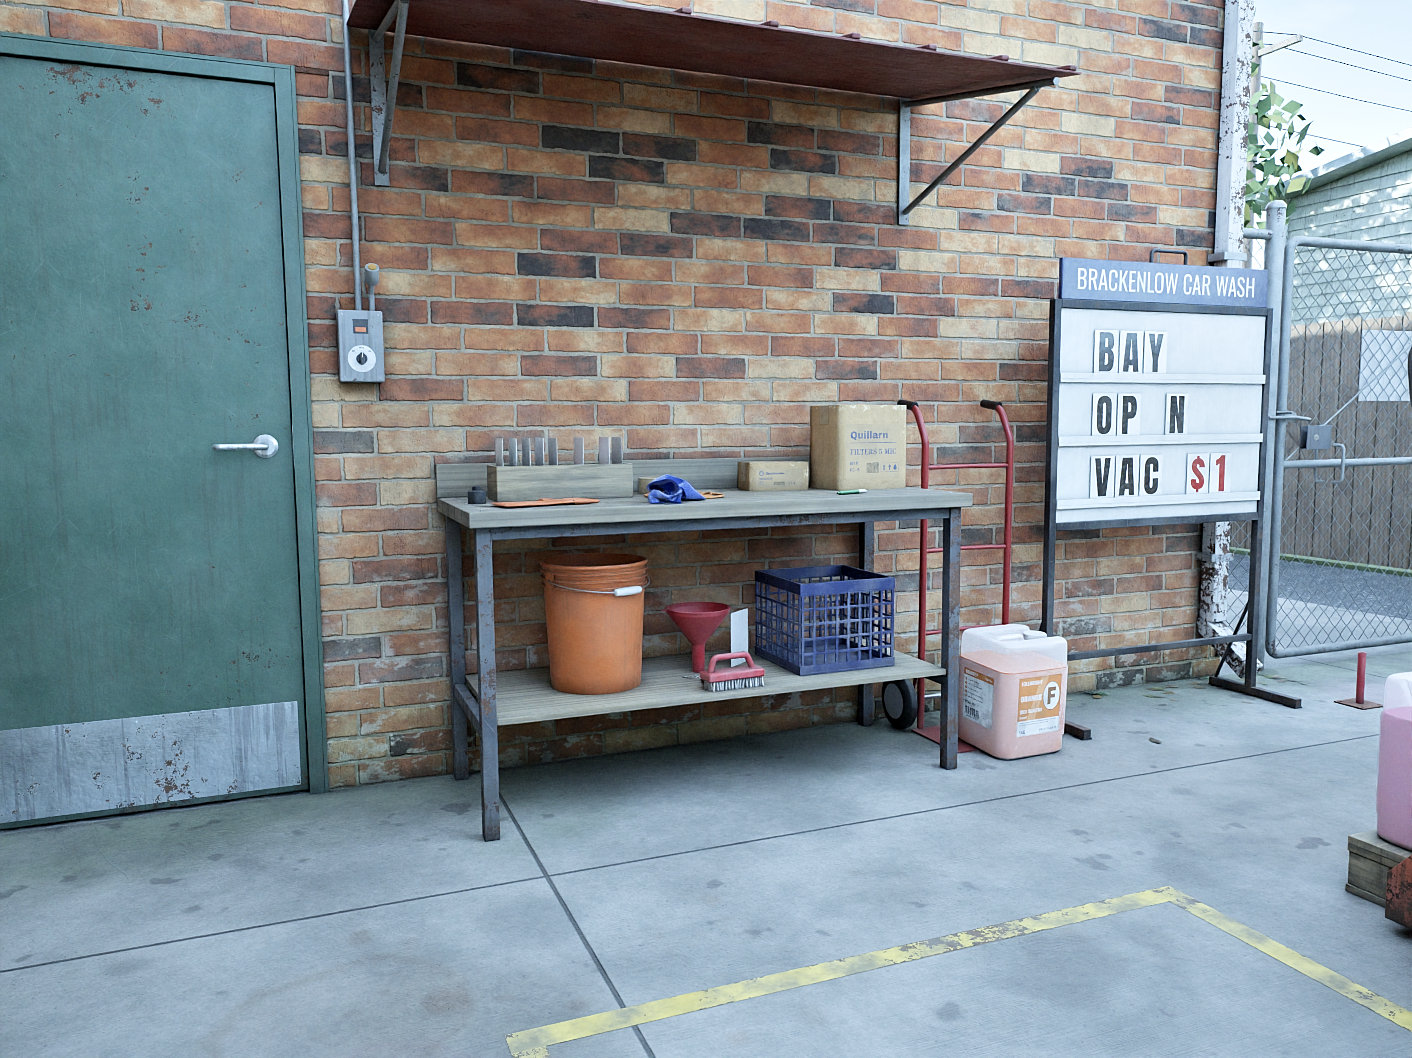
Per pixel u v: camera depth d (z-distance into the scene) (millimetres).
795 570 3477
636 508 2774
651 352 3377
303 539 3022
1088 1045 1829
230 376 2925
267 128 2904
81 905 2394
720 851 2660
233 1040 1864
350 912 2345
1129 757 3378
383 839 2755
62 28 2705
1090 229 3989
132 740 2915
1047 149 3882
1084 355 3670
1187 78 4097
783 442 3584
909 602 3836
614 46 2981
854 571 3465
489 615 2680
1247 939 2195
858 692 3754
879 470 3400
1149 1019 1907
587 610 2922
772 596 3622
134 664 2901
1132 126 4019
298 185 2933
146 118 2794
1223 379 3907
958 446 3854
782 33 2638
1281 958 2118
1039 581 4051
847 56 2902
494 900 2397
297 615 3048
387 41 2997
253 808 2987
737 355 3491
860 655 3399
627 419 3368
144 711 2921
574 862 2600
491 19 2704
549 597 2979
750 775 3229
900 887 2448
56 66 2709
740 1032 1873
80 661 2851
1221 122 4156
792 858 2614
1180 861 2584
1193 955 2133
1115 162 4004
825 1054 1807
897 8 3597
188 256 2860
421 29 2916
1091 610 4161
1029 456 3979
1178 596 4328
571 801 3019
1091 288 3649
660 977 2060
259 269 2928
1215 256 4185
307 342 2979
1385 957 2123
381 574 3124
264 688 3033
